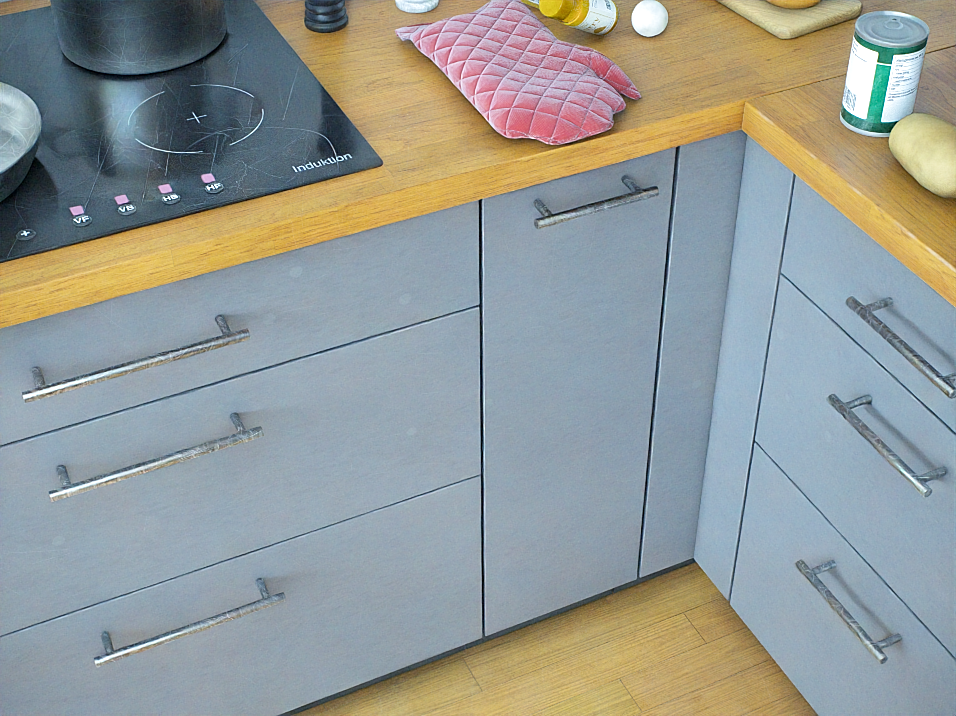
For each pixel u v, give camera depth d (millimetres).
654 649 2162
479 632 2041
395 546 1857
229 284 1506
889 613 1714
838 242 1597
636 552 2094
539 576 2026
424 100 1625
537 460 1881
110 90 1636
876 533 1691
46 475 1547
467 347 1709
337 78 1665
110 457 1570
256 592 1794
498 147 1546
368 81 1659
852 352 1632
